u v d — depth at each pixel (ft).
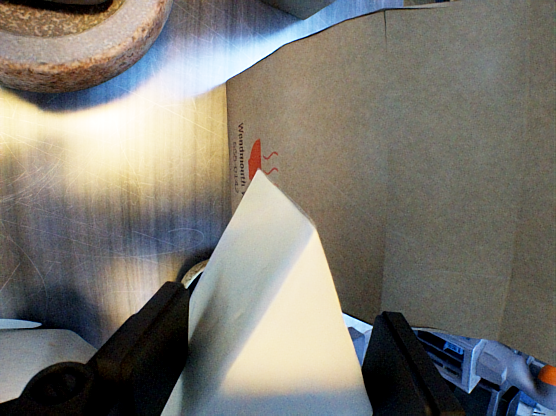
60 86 0.597
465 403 8.028
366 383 0.271
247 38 1.078
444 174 0.506
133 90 0.911
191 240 1.076
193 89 1.008
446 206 0.514
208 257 1.117
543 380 4.267
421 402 0.169
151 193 0.985
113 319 0.964
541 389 4.253
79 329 0.909
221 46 1.034
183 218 1.051
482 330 0.515
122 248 0.957
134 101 0.917
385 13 0.495
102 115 0.875
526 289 0.458
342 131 0.599
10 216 0.776
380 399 0.231
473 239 0.501
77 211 0.873
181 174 1.028
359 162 0.579
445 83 0.480
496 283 0.494
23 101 0.757
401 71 0.506
